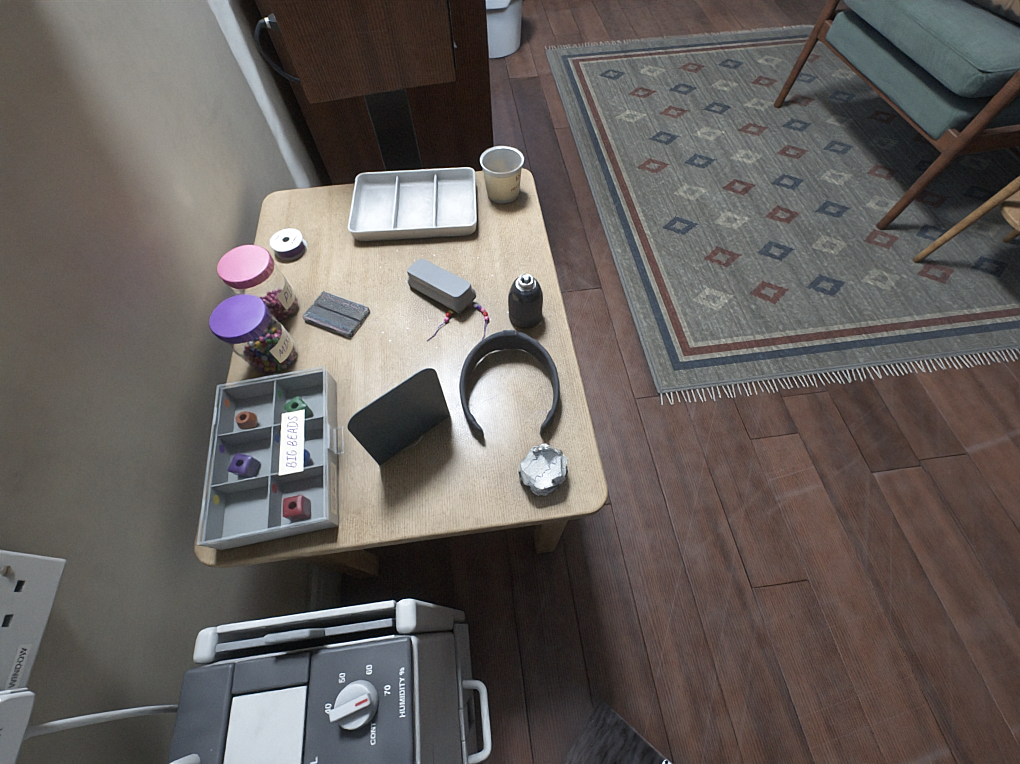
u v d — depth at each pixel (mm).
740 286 1309
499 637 892
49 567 329
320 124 1047
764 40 1981
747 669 860
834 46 1459
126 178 505
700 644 881
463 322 644
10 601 301
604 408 1132
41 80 415
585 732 788
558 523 691
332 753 394
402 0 653
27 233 384
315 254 712
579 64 1907
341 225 743
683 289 1307
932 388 1146
